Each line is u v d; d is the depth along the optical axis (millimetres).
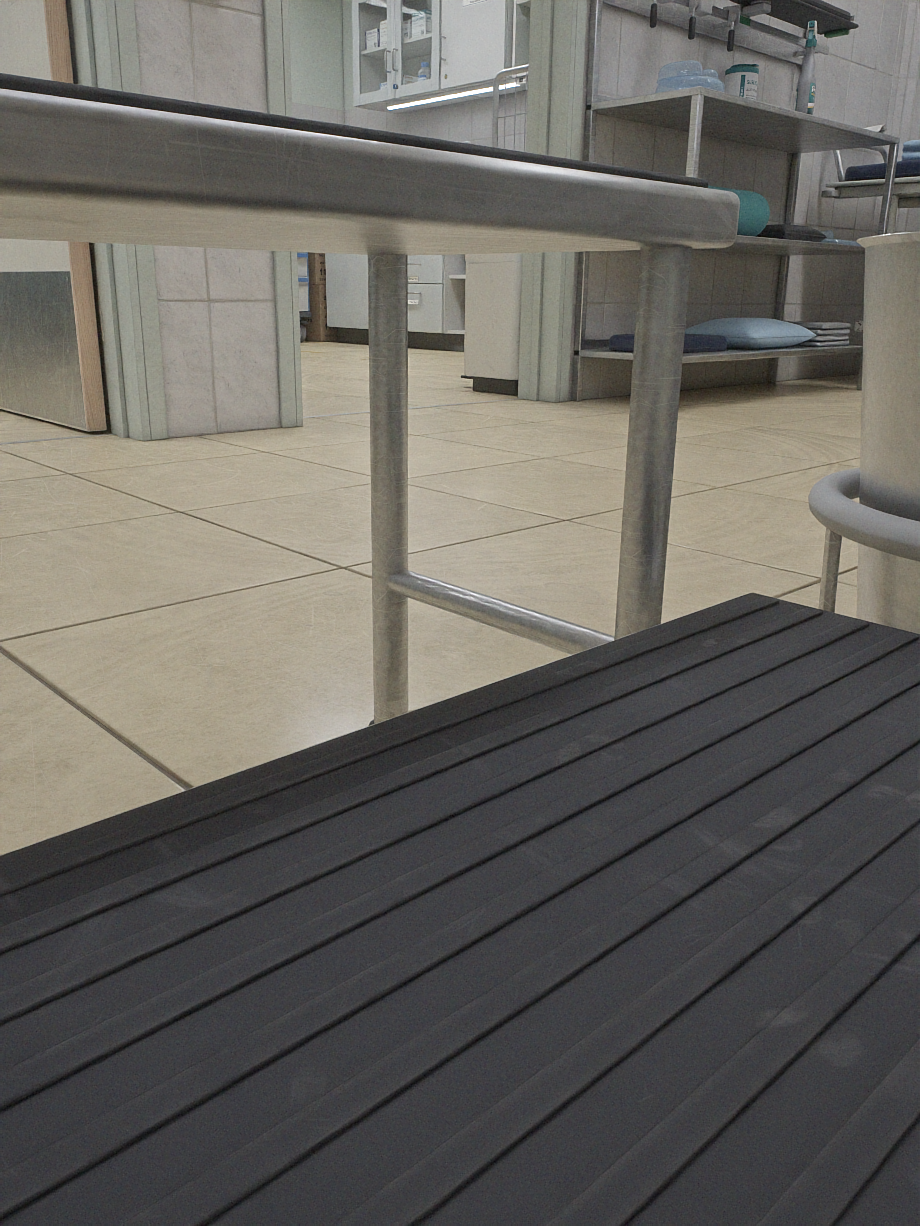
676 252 456
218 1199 155
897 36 3995
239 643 954
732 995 204
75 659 907
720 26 3161
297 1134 167
